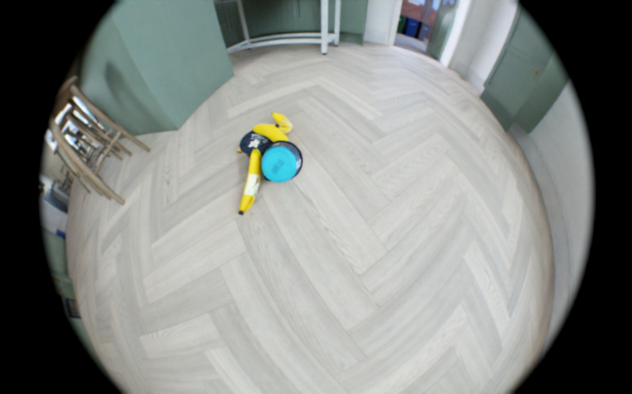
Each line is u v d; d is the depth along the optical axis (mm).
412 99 621
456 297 244
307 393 161
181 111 533
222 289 277
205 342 206
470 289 245
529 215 309
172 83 410
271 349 219
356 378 180
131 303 196
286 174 334
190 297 257
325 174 409
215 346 205
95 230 284
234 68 912
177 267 288
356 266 306
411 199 373
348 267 305
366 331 238
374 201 373
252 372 183
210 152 463
